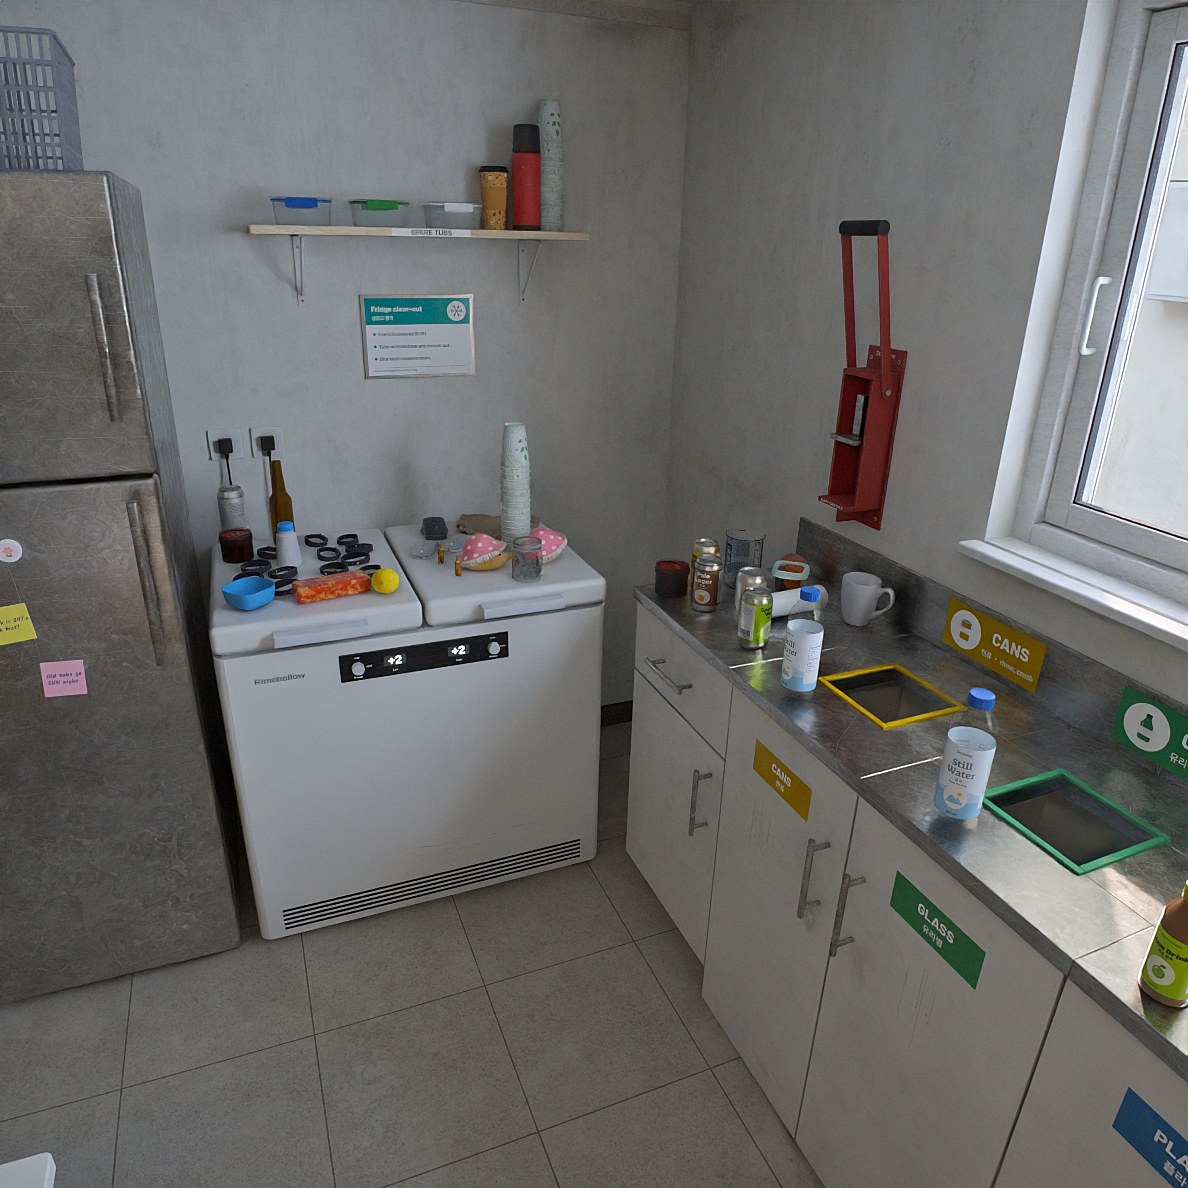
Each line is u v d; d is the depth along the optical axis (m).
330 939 2.153
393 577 1.944
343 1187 1.575
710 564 1.867
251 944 2.128
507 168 2.323
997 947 1.110
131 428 1.563
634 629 3.051
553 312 2.520
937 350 1.693
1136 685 1.364
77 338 1.477
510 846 2.289
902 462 1.826
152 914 1.937
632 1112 1.736
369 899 2.173
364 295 2.296
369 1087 1.772
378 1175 1.599
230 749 1.890
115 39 1.890
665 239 2.570
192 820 1.892
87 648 1.673
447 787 2.141
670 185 2.515
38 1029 1.867
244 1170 1.596
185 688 1.779
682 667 1.884
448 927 2.205
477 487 2.628
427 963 2.091
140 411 1.559
